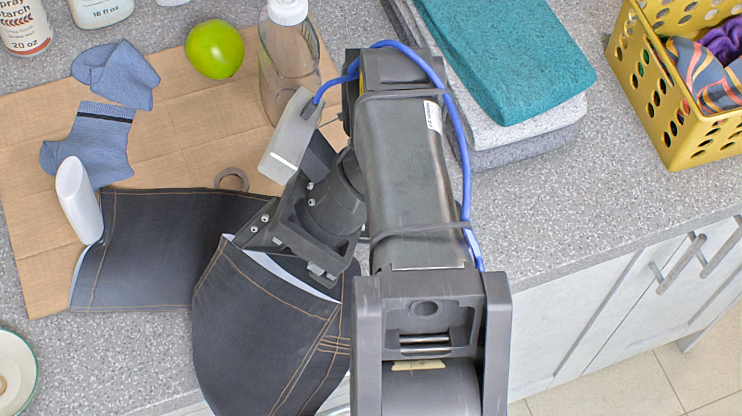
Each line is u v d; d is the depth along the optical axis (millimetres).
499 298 517
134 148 1098
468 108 1036
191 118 1119
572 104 1052
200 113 1123
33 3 1097
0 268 1027
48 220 1051
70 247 1036
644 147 1128
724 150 1105
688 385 1948
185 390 971
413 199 580
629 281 1353
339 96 1141
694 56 1078
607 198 1093
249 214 1053
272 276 894
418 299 520
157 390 970
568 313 1408
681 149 1070
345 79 738
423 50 688
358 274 1021
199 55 1098
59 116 1115
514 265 1049
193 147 1101
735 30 1180
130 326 1001
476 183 1096
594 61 1185
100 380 973
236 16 1199
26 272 1021
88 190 948
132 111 1119
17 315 1002
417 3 1092
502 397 534
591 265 1089
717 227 1287
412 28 1130
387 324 558
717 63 1088
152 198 1064
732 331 2007
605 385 1943
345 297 1013
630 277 1337
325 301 930
